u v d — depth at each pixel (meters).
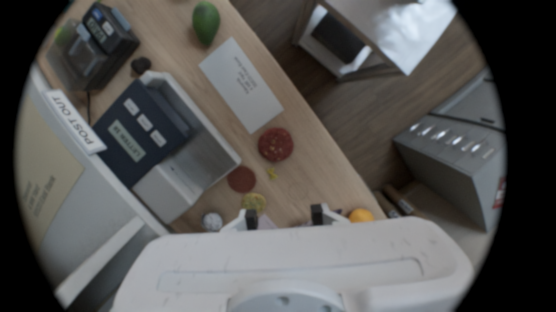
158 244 0.147
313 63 1.302
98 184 0.203
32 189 0.213
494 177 0.717
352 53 1.044
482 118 0.951
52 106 0.184
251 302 0.088
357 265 0.109
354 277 0.103
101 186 0.203
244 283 0.110
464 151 0.854
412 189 1.400
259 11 1.238
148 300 0.101
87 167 0.198
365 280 0.100
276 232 0.144
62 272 0.256
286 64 1.318
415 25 0.540
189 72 0.537
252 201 0.617
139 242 0.220
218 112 0.562
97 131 0.466
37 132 0.190
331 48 1.082
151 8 0.496
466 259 0.086
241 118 0.560
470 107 1.085
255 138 0.574
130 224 0.195
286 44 1.283
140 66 0.503
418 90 1.286
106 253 0.159
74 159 0.195
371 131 1.393
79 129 0.200
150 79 0.449
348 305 0.085
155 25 0.508
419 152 1.097
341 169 0.579
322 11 1.082
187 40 0.514
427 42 0.549
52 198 0.213
